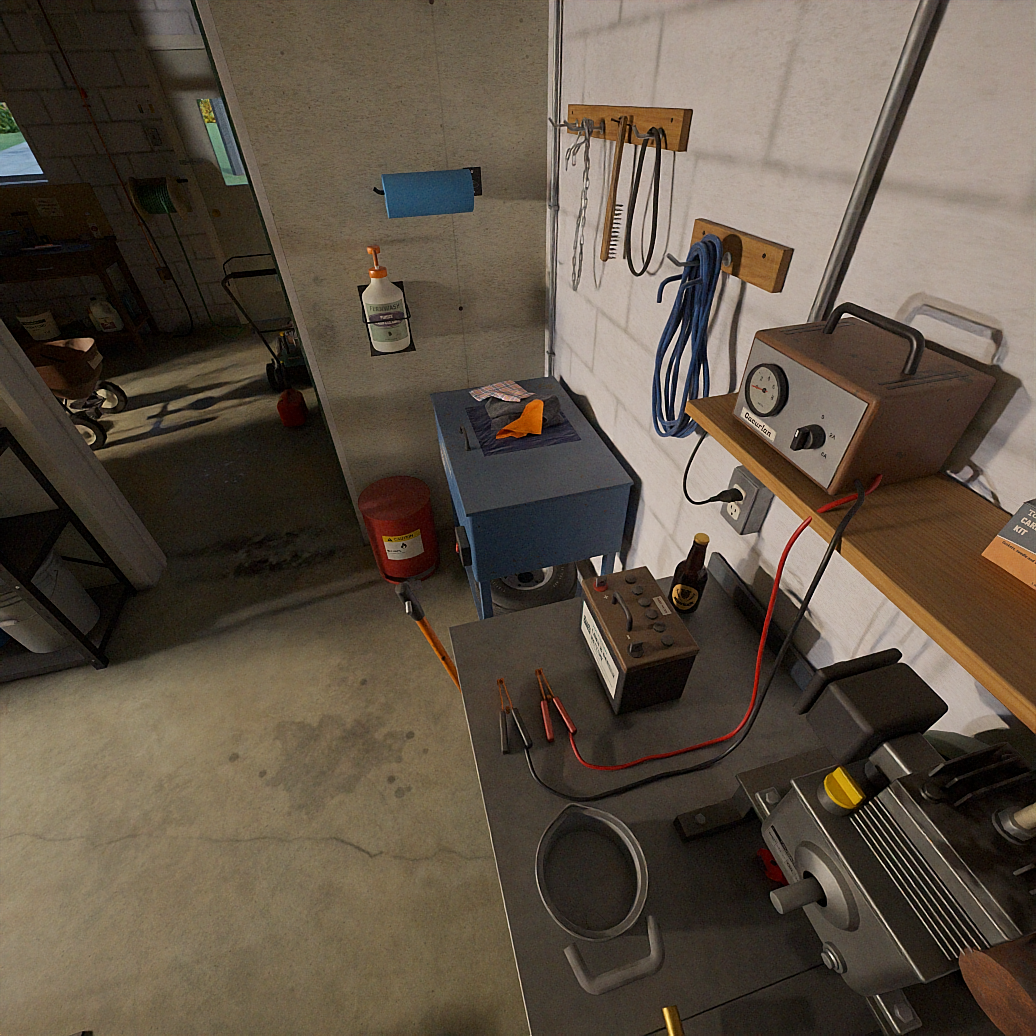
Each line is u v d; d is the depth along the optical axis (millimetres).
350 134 1494
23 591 1703
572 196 1522
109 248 4265
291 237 1618
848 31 619
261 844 1523
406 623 2140
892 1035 492
